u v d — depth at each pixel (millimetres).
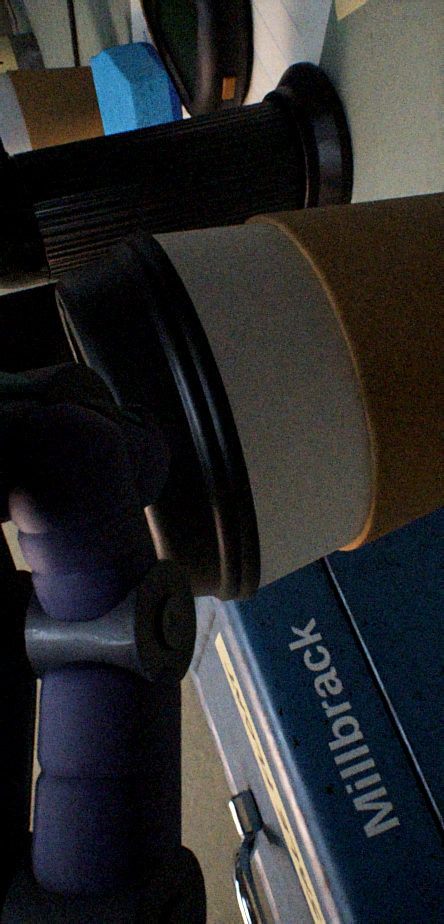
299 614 185
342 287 105
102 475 55
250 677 182
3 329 651
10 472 55
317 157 238
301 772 171
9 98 474
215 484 99
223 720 283
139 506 59
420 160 201
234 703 234
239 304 102
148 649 57
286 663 180
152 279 103
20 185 219
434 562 193
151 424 80
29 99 477
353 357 103
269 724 177
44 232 225
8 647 64
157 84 381
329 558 191
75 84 486
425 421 108
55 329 656
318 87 234
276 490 103
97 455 55
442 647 184
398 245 111
